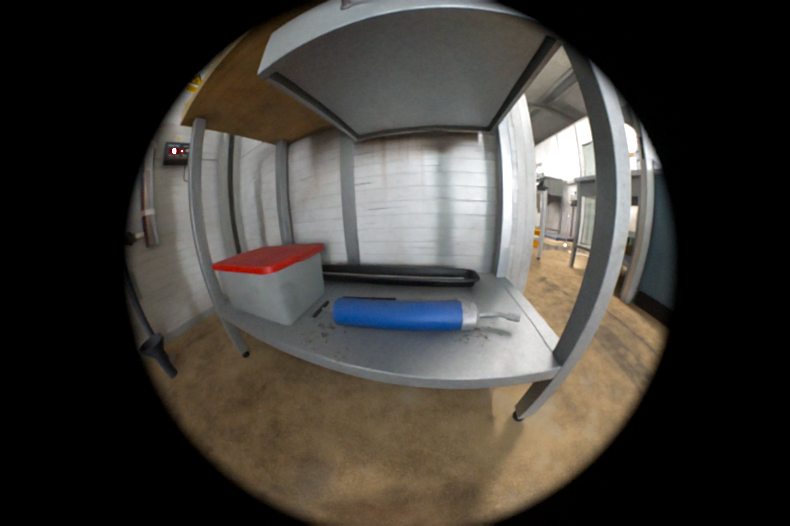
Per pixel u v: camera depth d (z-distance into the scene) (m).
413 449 0.209
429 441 0.224
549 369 0.159
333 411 0.290
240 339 0.381
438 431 0.245
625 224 0.082
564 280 0.869
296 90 0.176
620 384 0.143
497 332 0.265
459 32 0.081
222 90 0.122
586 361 0.286
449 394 0.338
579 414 0.158
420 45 0.115
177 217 0.358
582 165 1.759
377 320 0.282
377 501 0.100
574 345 0.141
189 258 0.452
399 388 0.369
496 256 0.513
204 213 0.521
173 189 0.301
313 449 0.186
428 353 0.240
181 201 0.364
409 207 0.570
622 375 0.160
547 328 0.242
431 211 0.560
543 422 0.190
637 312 0.328
